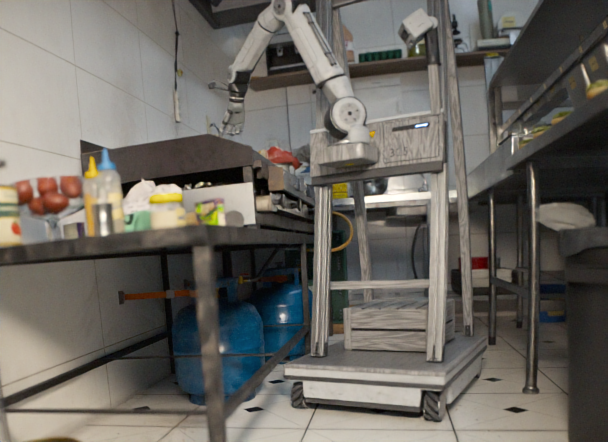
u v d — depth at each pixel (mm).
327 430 1777
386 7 3750
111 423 2072
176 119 2944
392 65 3664
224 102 3873
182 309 2196
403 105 3892
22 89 1686
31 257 1285
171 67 2902
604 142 1575
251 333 2121
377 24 3802
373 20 3803
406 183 4020
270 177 1937
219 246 2579
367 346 2101
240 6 3548
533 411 1759
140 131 2533
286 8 1702
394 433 1689
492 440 1545
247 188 1859
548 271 2721
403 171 1787
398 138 1781
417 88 3831
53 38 1837
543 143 1462
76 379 2017
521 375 2232
